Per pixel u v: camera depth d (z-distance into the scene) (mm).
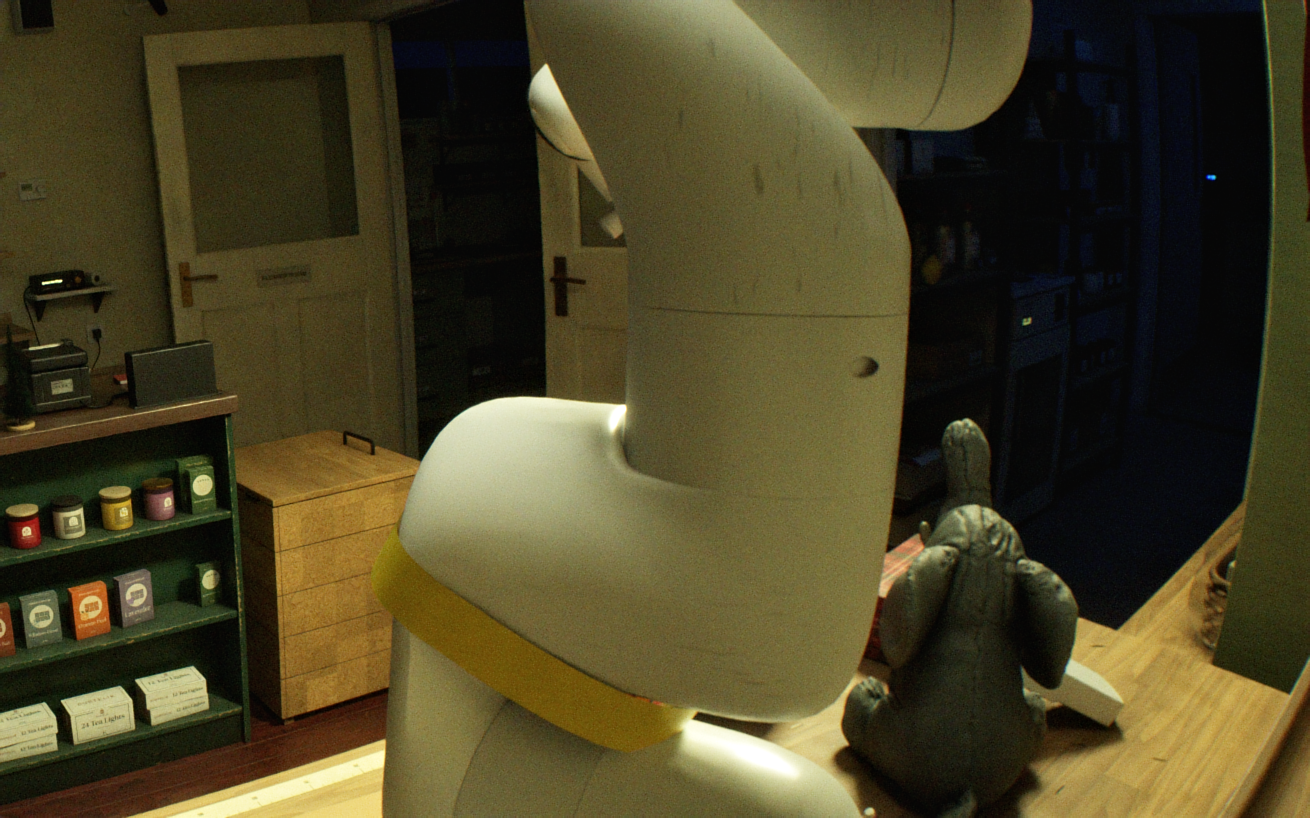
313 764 830
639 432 265
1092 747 555
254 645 2571
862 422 216
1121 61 3077
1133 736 543
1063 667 494
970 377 2342
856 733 653
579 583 270
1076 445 2786
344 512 2394
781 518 226
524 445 297
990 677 536
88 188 4220
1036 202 2801
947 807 541
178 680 2427
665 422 252
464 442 315
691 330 239
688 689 254
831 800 244
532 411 309
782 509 226
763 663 233
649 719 279
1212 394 3311
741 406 230
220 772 2333
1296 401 515
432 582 311
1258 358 3640
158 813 796
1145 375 3271
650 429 258
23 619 2299
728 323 229
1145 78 2962
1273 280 527
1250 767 191
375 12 3807
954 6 214
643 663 261
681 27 225
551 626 282
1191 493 2452
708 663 244
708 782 263
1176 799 458
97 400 2363
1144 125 3032
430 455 327
